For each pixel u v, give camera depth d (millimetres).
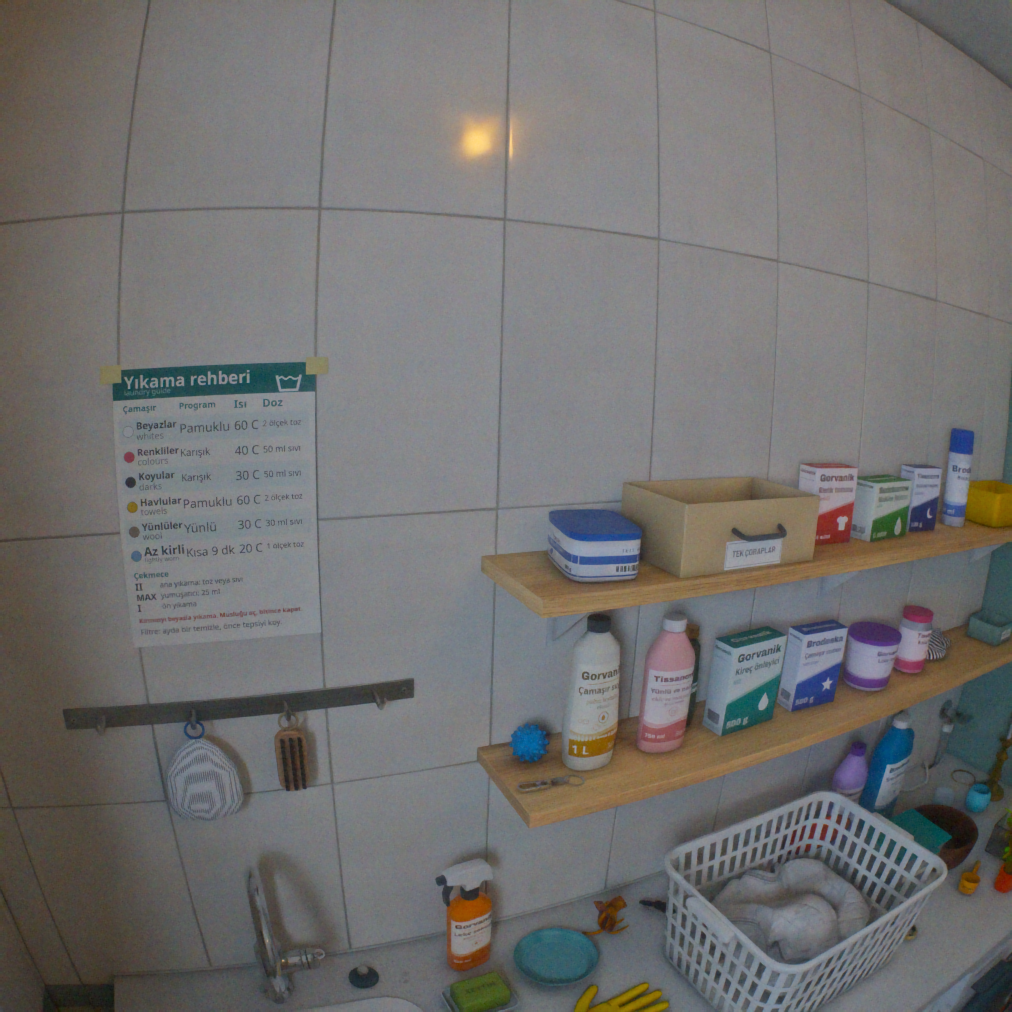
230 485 903
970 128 1292
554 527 1003
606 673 1027
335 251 887
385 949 1145
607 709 1040
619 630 1178
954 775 1605
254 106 800
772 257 1136
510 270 978
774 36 1046
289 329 890
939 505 1460
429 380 973
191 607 916
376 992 1038
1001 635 1457
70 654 866
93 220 762
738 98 1047
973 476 1500
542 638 1127
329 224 876
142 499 863
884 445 1337
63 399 800
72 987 952
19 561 817
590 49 939
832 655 1223
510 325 997
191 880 998
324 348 912
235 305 857
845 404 1269
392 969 1096
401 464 984
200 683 944
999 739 1472
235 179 817
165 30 726
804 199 1138
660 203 1038
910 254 1270
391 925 1154
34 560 825
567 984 1044
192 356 852
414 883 1149
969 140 1296
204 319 847
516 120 929
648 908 1255
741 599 1267
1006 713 1542
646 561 1041
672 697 1081
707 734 1161
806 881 1156
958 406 1422
